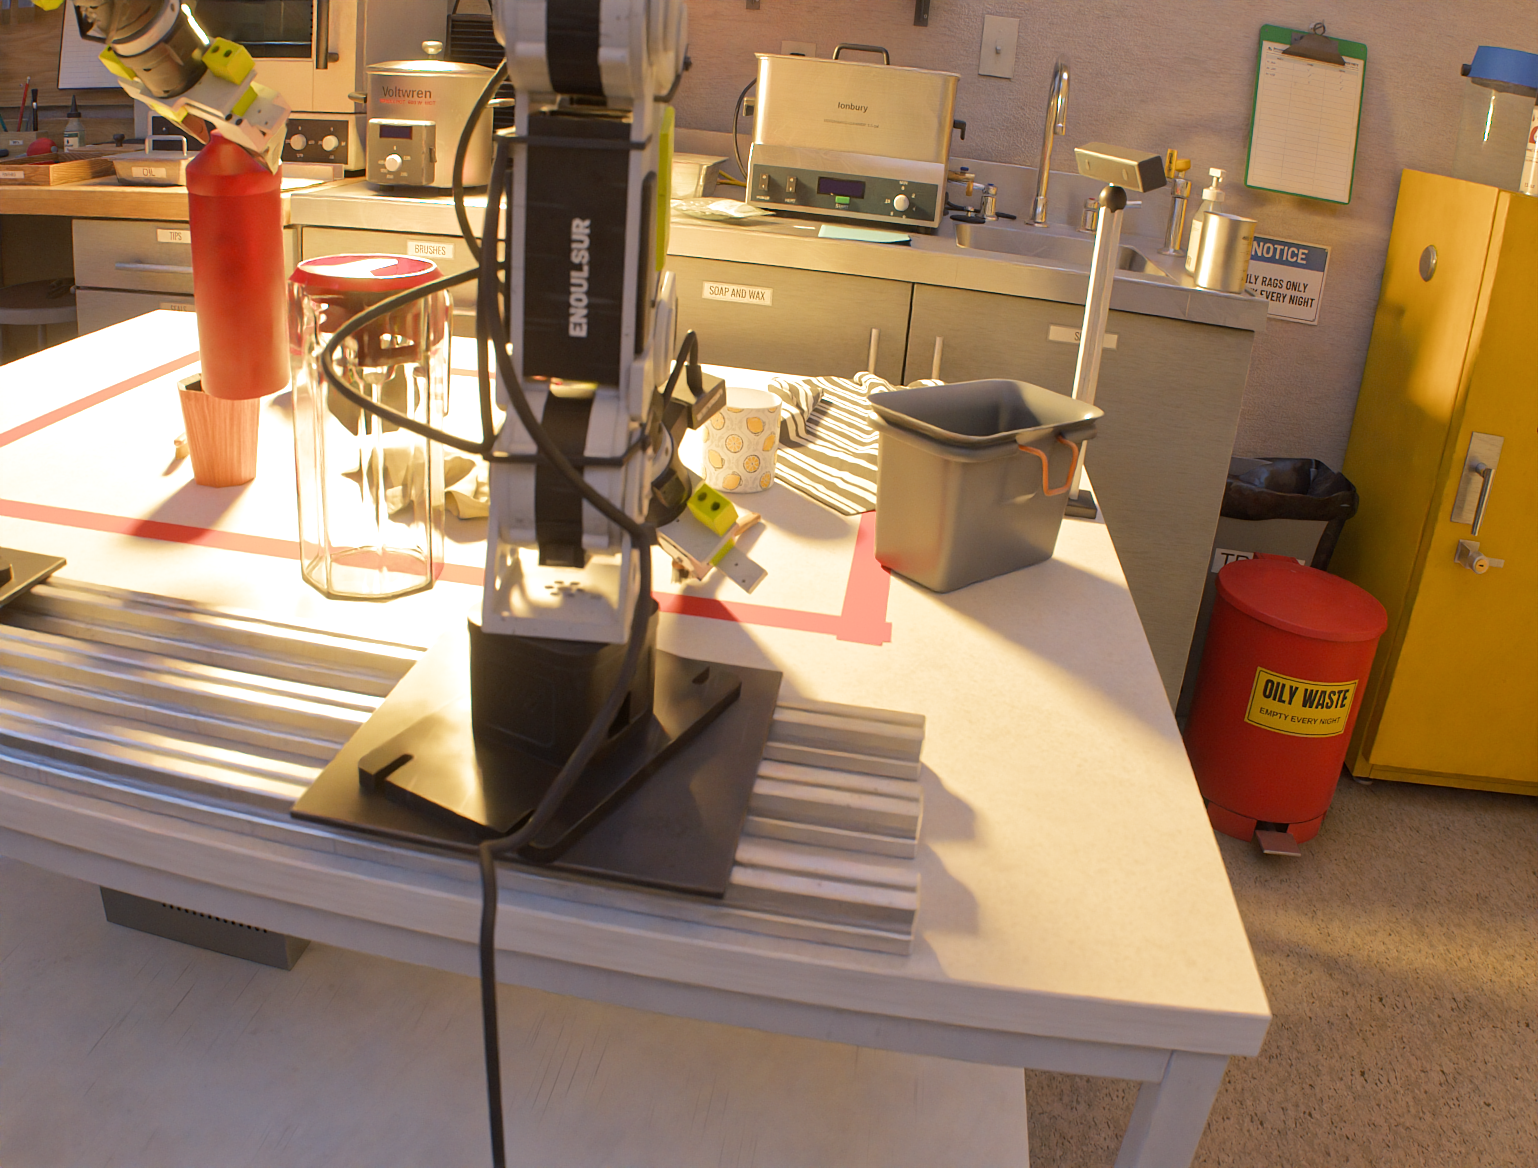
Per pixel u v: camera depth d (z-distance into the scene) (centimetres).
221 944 119.6
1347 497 218.5
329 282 79.1
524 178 55.6
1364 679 194.2
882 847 65.1
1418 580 201.4
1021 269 165.8
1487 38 211.1
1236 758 199.2
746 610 93.2
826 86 184.3
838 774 67.0
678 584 96.5
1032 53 224.5
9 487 101.4
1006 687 85.5
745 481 117.3
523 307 58.3
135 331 159.5
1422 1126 140.8
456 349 162.3
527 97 54.0
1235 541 225.7
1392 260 224.5
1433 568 199.4
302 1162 97.4
